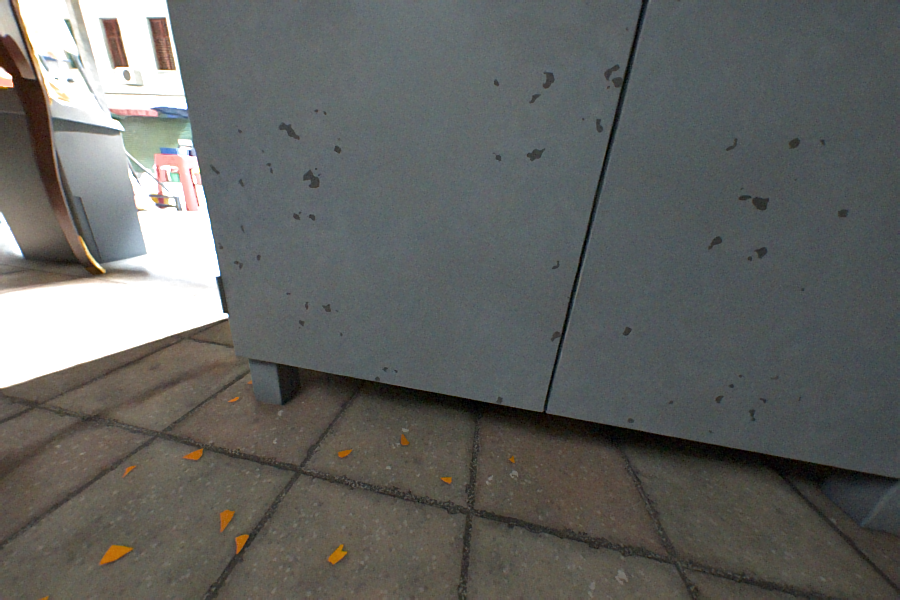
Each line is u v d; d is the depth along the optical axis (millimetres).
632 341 281
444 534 280
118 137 978
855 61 192
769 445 289
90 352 510
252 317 359
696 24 201
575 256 265
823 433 276
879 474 279
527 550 272
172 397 423
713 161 224
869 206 215
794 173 217
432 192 270
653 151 229
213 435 366
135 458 330
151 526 268
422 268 296
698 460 386
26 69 685
